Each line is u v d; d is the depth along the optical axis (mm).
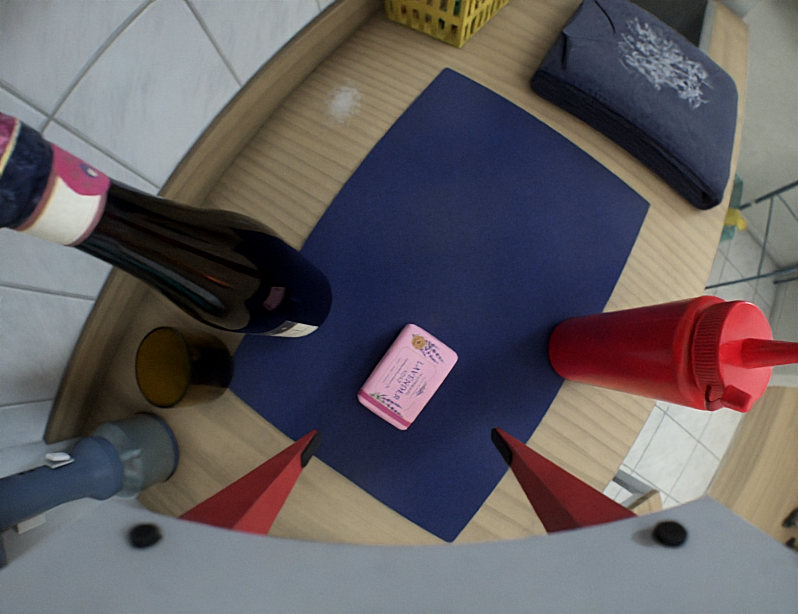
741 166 971
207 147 315
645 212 333
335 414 333
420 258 342
